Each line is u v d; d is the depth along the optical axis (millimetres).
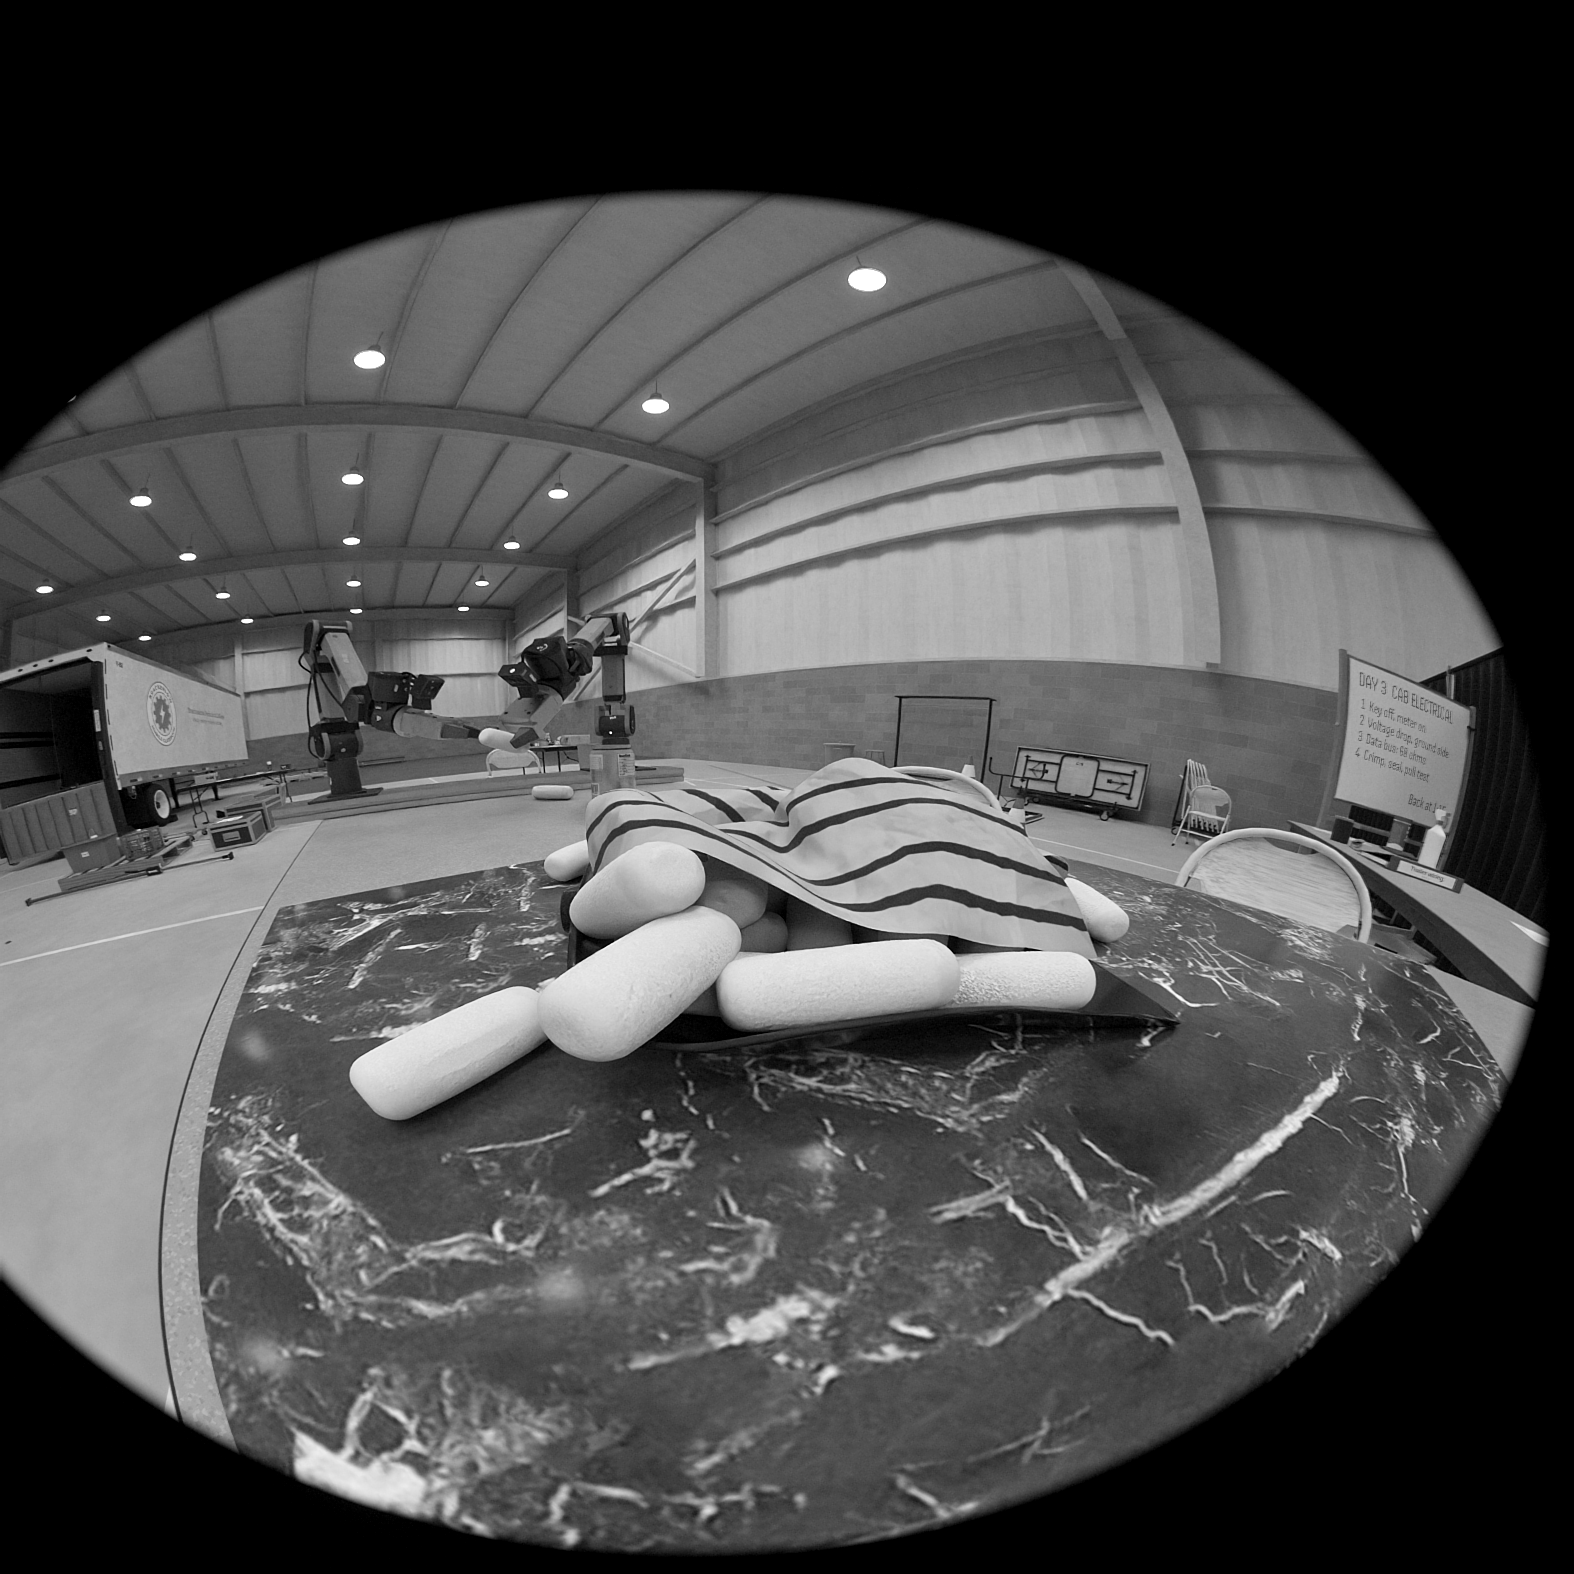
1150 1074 127
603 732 1021
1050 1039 163
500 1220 92
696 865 152
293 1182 88
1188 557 2522
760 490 7377
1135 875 386
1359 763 847
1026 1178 97
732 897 188
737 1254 85
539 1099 144
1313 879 444
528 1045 156
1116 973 208
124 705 3620
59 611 5004
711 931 147
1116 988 189
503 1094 145
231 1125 102
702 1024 175
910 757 7190
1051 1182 93
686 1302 70
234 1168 85
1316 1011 125
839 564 6911
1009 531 4390
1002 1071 148
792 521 7206
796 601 8012
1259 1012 143
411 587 15336
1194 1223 57
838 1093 147
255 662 14953
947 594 5653
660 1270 80
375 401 3447
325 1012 182
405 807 819
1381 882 370
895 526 5689
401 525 9420
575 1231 91
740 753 10524
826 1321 62
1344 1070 79
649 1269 80
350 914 301
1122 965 216
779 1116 138
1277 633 2288
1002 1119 124
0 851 2347
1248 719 3005
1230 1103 97
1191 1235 53
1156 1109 109
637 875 143
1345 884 381
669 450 7154
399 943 260
